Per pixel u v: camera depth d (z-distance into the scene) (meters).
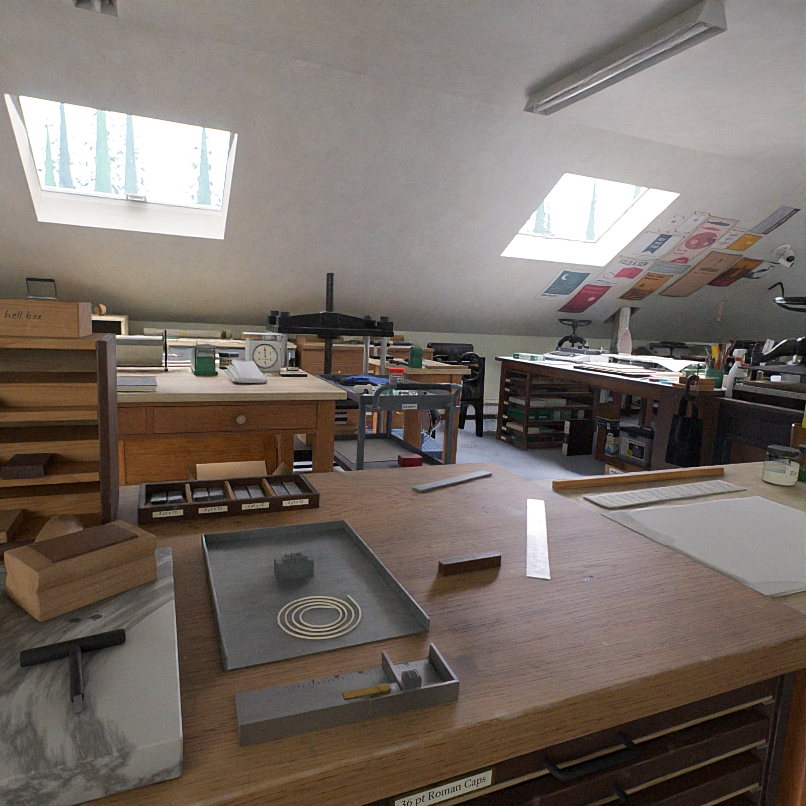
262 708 0.445
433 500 0.968
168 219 4.258
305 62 3.182
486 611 0.612
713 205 5.090
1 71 2.943
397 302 5.620
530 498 1.007
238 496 0.905
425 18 2.650
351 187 4.104
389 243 4.761
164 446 2.841
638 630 0.591
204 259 4.533
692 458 3.487
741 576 0.768
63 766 0.349
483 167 4.157
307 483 0.947
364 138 3.729
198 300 5.013
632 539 0.840
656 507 1.035
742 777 0.657
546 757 0.524
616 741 0.562
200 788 0.372
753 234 5.651
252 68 3.160
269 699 0.456
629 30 2.666
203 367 2.479
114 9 2.606
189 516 0.824
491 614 0.606
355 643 0.538
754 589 0.733
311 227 4.413
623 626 0.597
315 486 1.011
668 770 0.601
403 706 0.451
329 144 3.723
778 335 8.266
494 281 5.586
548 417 5.375
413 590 0.650
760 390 3.305
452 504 0.953
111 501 0.746
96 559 0.530
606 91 3.374
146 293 4.796
